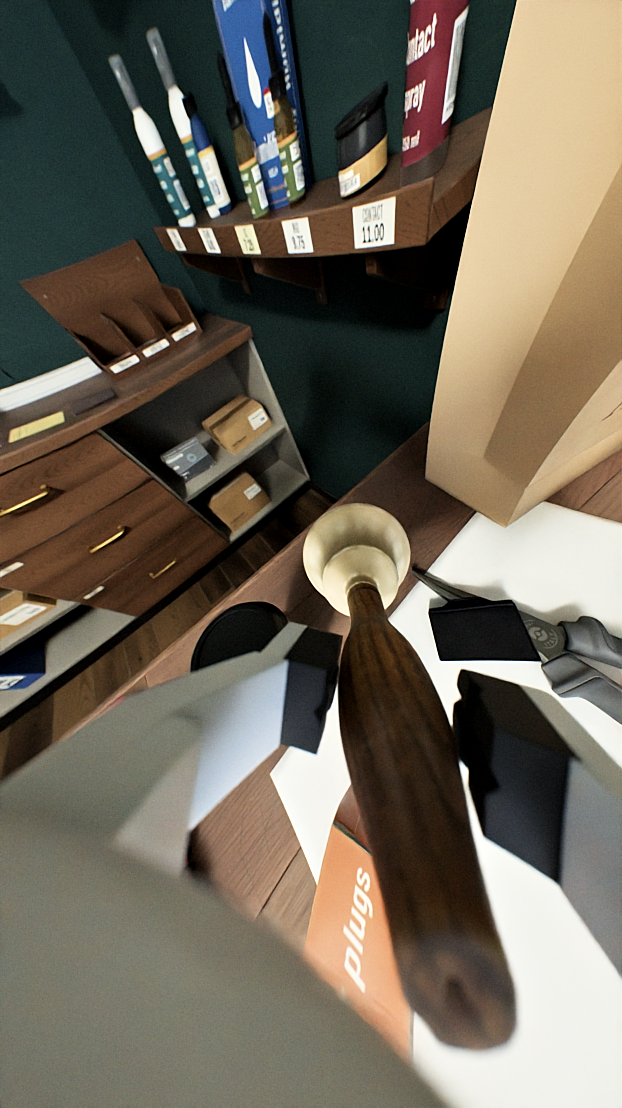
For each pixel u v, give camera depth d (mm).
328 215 354
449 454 271
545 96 137
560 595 220
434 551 267
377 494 330
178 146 761
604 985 147
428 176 316
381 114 363
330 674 52
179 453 1187
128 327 1094
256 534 1662
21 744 1323
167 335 1027
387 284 521
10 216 911
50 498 929
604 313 145
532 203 150
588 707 184
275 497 1632
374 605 97
